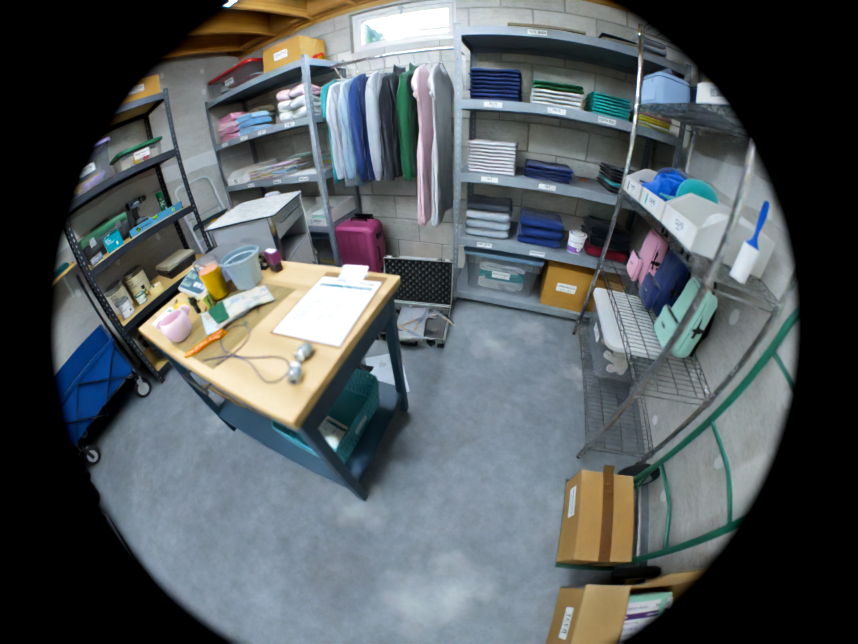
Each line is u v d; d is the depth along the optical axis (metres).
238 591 0.626
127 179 1.100
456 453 1.155
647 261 1.060
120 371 1.096
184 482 0.951
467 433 1.229
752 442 0.408
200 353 0.622
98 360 0.934
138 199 1.178
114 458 0.928
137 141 1.068
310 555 0.804
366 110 1.280
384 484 1.053
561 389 1.382
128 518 0.694
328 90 1.298
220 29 0.878
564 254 1.512
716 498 0.473
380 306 0.775
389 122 1.300
